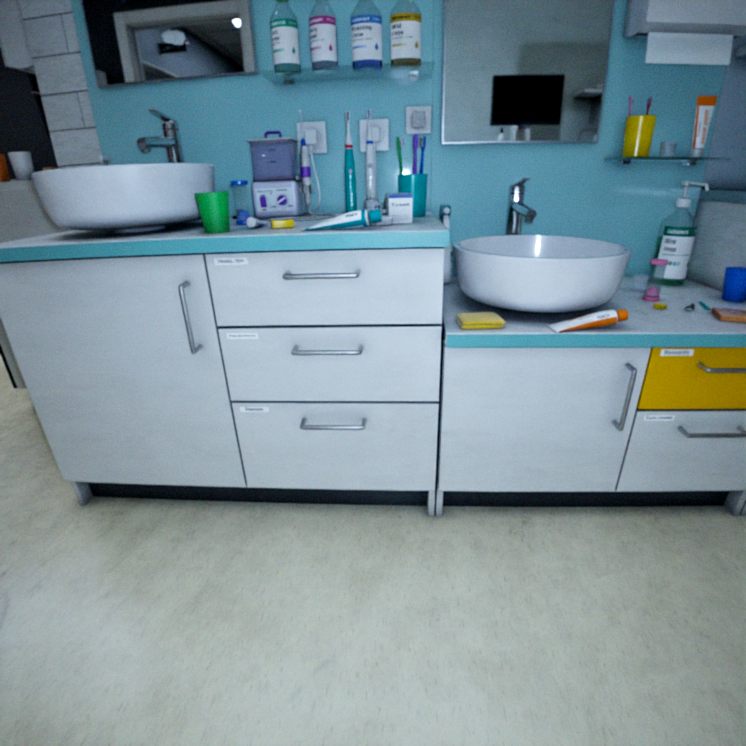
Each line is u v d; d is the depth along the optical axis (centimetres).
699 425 94.2
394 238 79.0
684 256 115.7
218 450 104.7
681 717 65.8
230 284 87.3
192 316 90.6
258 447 103.6
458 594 90.1
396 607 87.8
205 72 115.1
